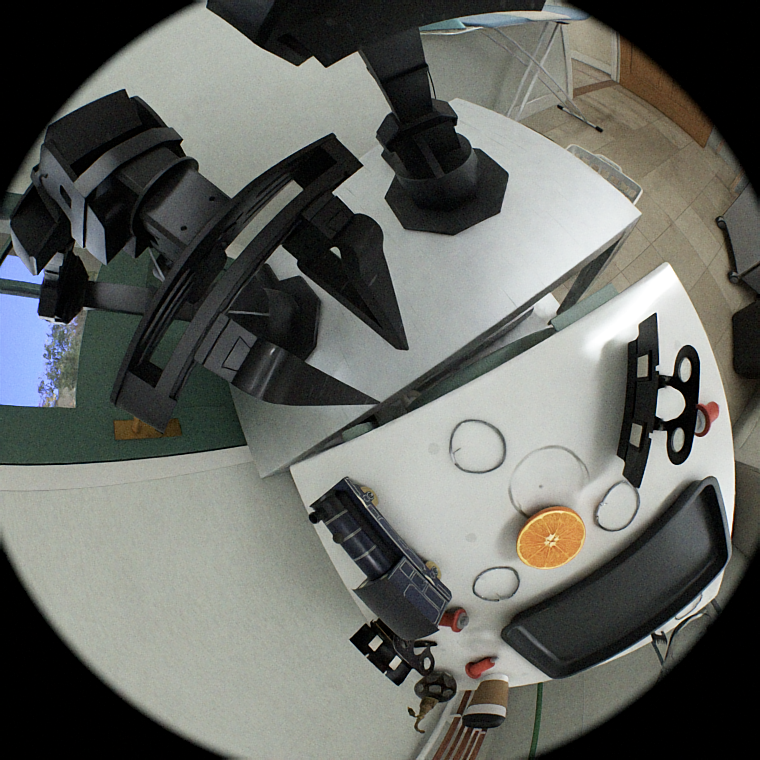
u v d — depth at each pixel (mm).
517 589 193
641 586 109
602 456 178
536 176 268
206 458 452
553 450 204
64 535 104
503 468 226
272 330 397
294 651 277
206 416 511
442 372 883
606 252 308
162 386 65
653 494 138
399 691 293
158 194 52
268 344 81
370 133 830
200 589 258
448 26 215
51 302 100
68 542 104
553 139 808
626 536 146
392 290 124
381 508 285
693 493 91
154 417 63
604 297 243
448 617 212
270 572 393
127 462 291
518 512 213
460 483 245
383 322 133
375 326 143
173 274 54
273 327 397
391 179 389
